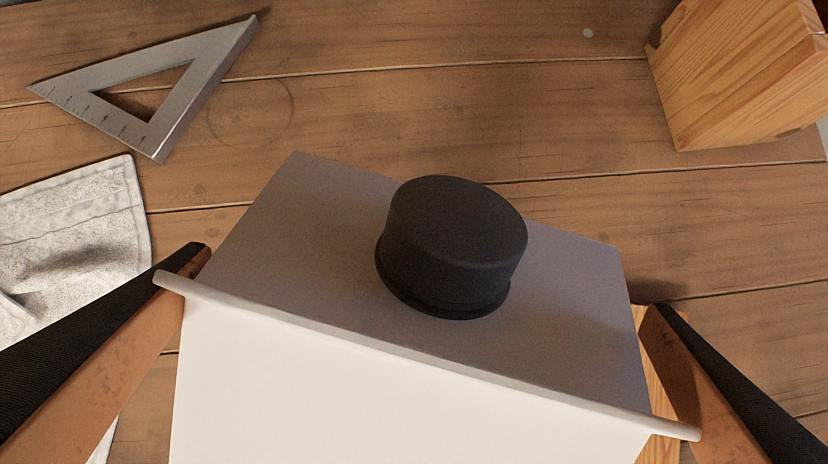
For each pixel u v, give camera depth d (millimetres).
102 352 62
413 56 499
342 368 85
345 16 504
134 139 452
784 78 345
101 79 466
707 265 470
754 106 394
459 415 86
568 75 505
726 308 462
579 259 116
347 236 103
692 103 455
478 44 506
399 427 88
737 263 472
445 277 86
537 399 71
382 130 479
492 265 85
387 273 95
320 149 471
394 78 492
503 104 493
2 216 435
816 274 476
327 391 87
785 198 492
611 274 114
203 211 452
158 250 442
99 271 413
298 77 486
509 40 510
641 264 466
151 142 451
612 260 119
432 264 85
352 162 470
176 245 444
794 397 447
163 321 78
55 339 61
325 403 88
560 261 113
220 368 87
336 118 479
